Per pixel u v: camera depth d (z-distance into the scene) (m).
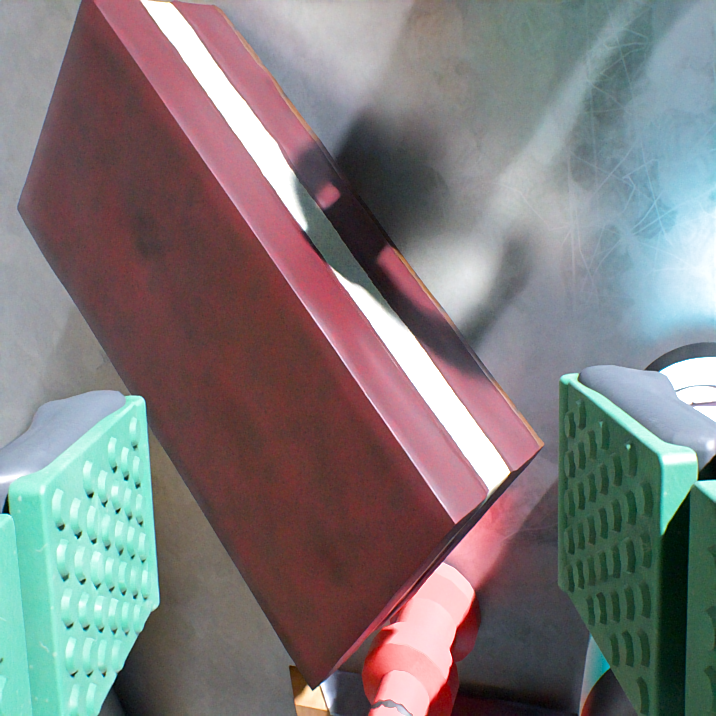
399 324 0.169
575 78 0.181
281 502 0.167
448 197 0.202
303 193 0.177
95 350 0.264
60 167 0.190
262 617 0.279
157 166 0.171
